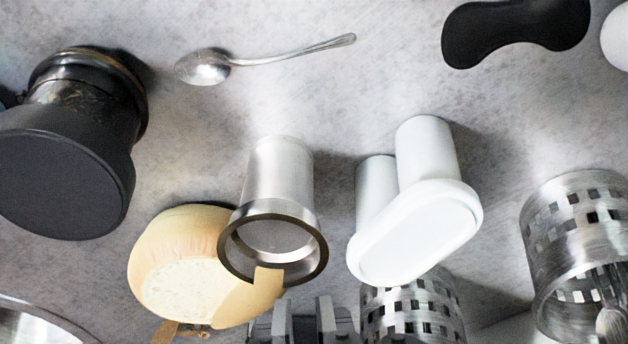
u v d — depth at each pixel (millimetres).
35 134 330
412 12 379
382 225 391
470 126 442
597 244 415
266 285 497
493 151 458
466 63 399
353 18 383
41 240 554
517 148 455
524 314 603
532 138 448
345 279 581
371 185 442
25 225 383
